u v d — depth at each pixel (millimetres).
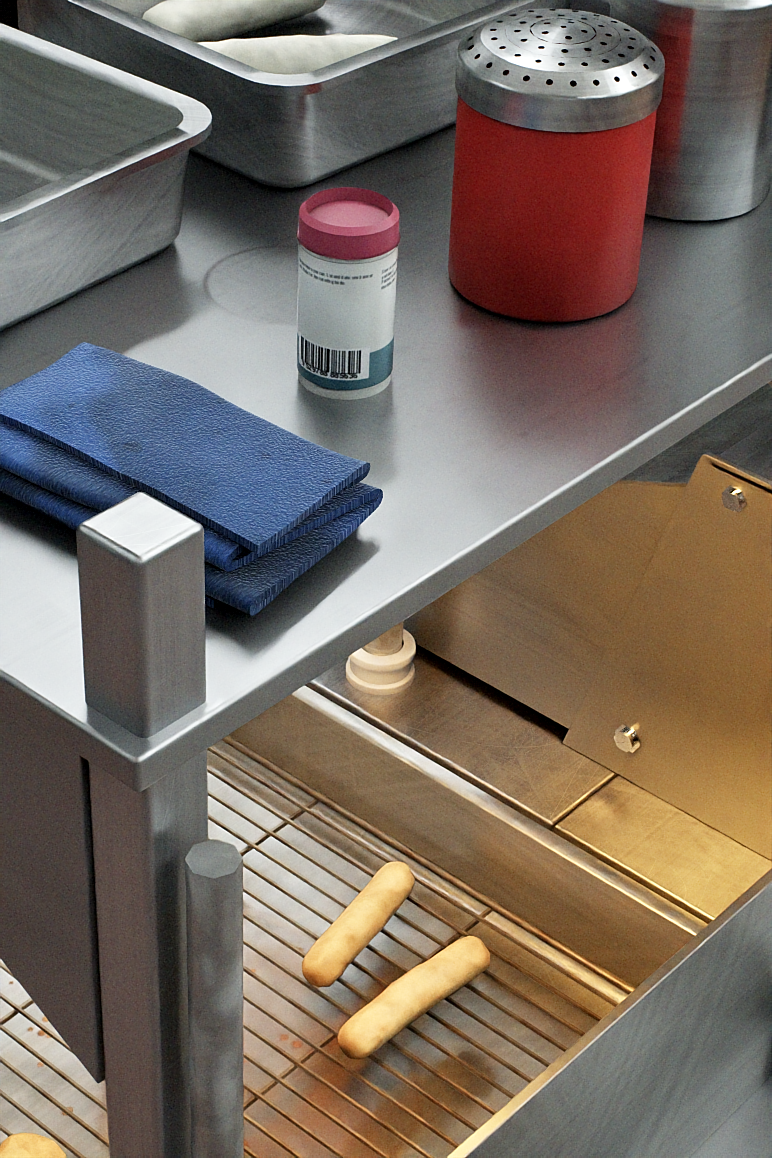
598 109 744
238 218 850
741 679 1211
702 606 1208
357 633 652
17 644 635
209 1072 668
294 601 656
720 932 1014
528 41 757
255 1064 1118
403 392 752
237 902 633
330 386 744
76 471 674
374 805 1274
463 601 1348
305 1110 1122
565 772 1311
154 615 583
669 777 1282
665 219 861
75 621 644
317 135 856
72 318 785
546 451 726
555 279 781
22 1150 1023
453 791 1226
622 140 758
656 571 1220
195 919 633
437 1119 1120
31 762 645
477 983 1196
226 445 681
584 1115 981
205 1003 652
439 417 740
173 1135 701
